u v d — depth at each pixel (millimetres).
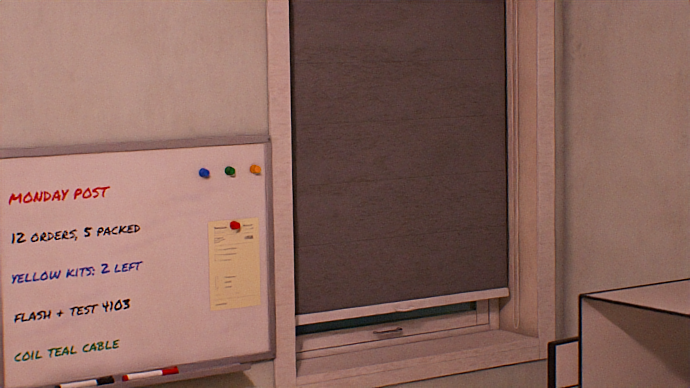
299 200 3852
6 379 3333
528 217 4209
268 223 3676
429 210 4087
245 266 3655
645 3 3914
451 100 4105
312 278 3890
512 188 4228
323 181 3890
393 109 3999
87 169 3405
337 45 3886
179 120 3537
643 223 3976
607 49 4043
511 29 4184
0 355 3315
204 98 3570
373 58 3952
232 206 3623
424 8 4033
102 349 3459
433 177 4087
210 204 3589
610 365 3451
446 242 4126
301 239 3864
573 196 4196
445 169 4109
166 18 3498
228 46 3596
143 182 3486
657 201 3928
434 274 4111
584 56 4119
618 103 4023
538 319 4204
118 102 3446
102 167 3426
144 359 3521
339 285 3939
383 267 4014
